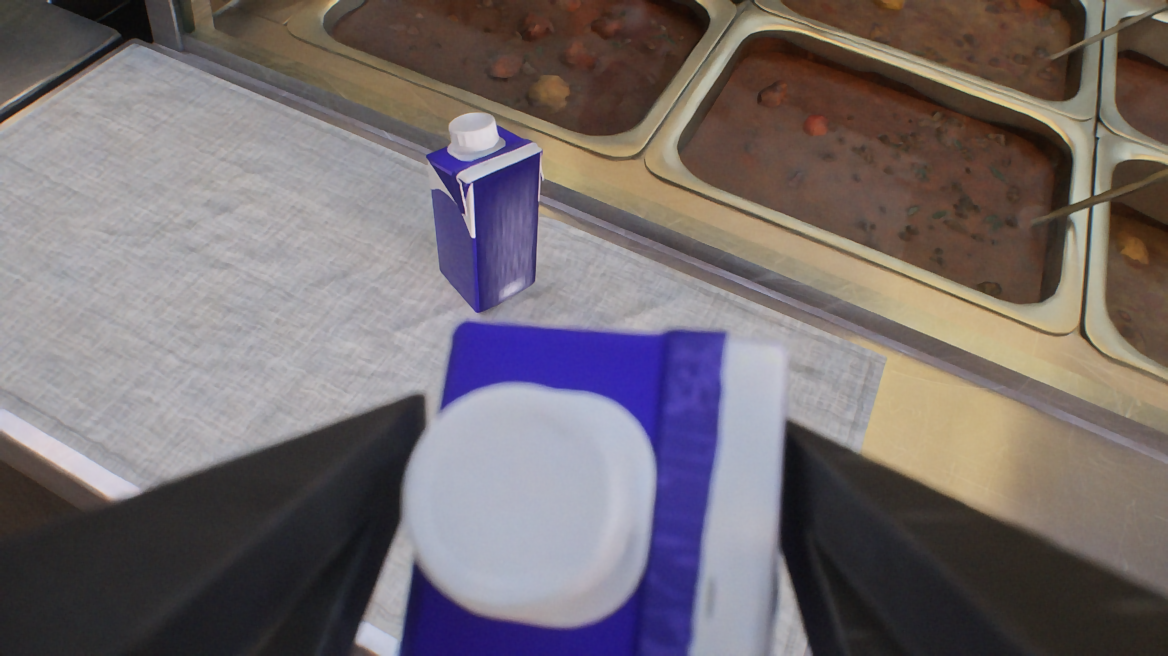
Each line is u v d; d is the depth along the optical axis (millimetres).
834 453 89
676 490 92
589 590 90
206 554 56
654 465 94
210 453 395
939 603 62
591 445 81
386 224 500
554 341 101
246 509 64
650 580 89
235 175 516
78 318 437
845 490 80
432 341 450
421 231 500
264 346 437
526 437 83
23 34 591
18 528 1188
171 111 550
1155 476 439
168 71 576
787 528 97
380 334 449
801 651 362
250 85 576
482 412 85
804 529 91
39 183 497
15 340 425
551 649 90
